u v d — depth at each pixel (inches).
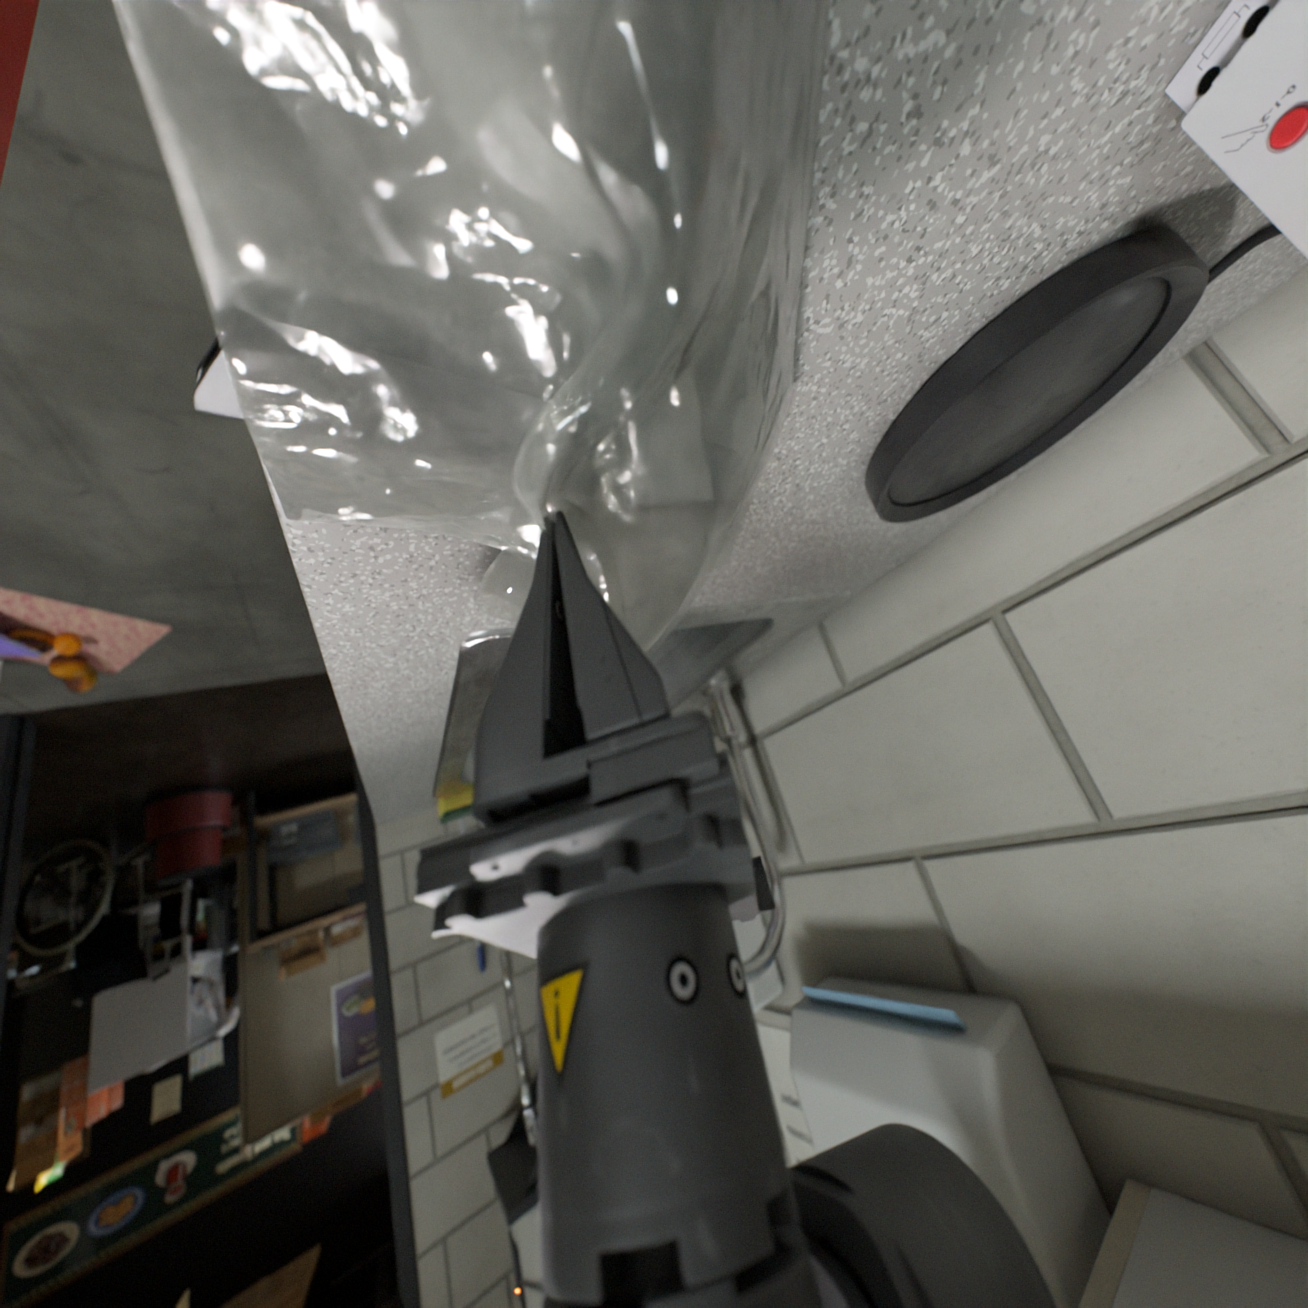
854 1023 22.83
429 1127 68.48
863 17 4.83
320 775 131.93
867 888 25.47
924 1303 3.65
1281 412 12.70
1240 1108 14.67
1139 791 15.83
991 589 19.04
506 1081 74.49
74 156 26.85
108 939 111.66
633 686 4.21
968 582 19.75
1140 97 6.59
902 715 22.82
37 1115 141.79
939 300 8.55
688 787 3.85
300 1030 127.23
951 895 21.61
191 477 45.37
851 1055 22.37
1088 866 17.20
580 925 4.14
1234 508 13.53
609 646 4.53
